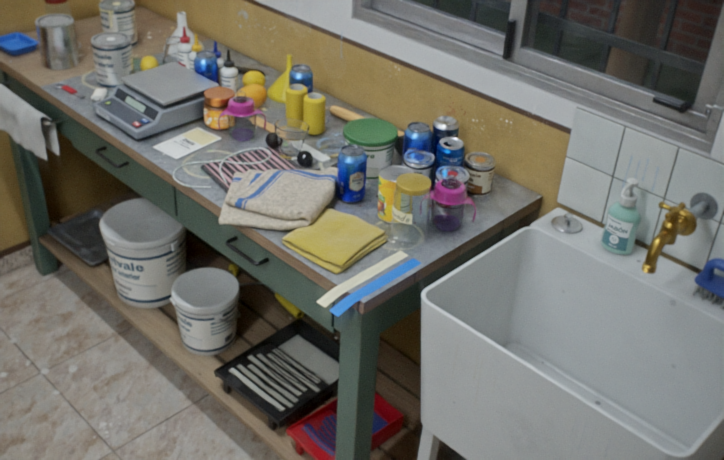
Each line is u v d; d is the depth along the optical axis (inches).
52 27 93.42
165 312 103.56
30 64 97.22
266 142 81.18
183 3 108.04
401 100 85.20
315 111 82.89
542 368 74.68
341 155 71.74
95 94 89.63
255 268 74.80
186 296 93.74
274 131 84.58
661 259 68.17
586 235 70.79
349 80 89.90
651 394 68.19
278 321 102.15
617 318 68.29
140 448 93.24
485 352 59.56
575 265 69.70
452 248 68.43
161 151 80.50
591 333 70.68
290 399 88.43
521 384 58.09
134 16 101.32
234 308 95.33
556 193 75.03
